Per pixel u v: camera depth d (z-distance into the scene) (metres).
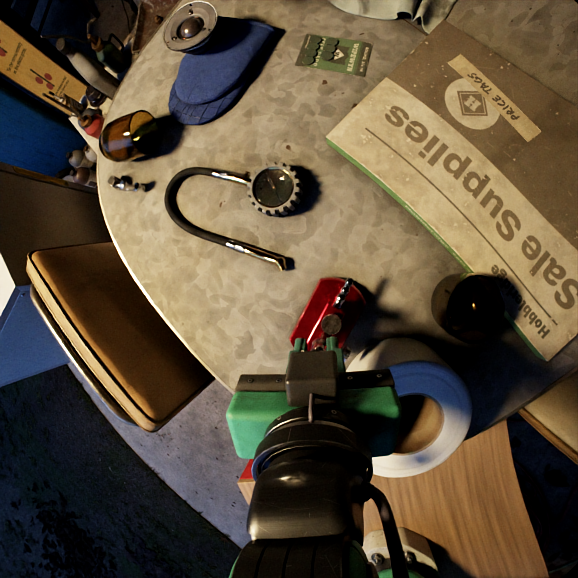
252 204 0.385
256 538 0.099
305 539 0.092
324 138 0.381
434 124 0.318
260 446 0.148
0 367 0.560
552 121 0.280
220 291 0.426
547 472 0.958
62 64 1.155
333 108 0.374
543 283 0.296
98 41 0.691
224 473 1.304
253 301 0.416
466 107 0.304
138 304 0.504
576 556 0.952
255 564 0.082
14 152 1.047
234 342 0.426
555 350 0.296
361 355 0.371
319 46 0.369
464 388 0.261
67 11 1.395
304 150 0.388
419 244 0.363
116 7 1.310
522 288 0.304
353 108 0.368
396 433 0.164
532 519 0.982
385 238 0.372
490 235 0.312
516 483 0.427
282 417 0.162
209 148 0.418
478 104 0.300
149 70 0.438
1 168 0.564
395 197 0.352
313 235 0.393
